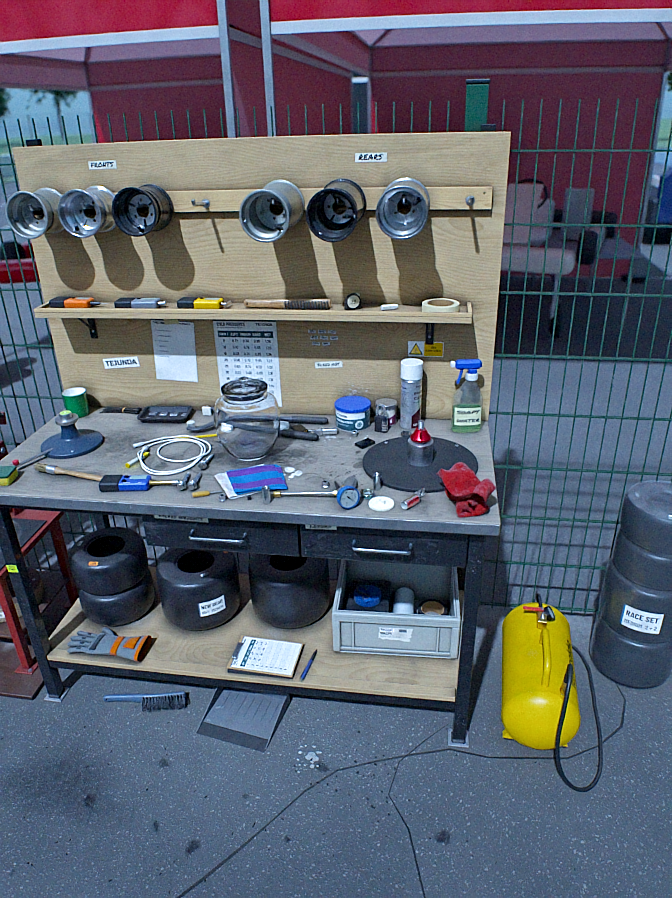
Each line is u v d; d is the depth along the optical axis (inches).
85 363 89.98
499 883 66.10
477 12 110.63
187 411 89.79
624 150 69.99
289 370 85.96
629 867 66.89
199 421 87.49
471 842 70.13
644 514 77.83
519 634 85.41
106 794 76.34
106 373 90.20
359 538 69.51
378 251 77.35
